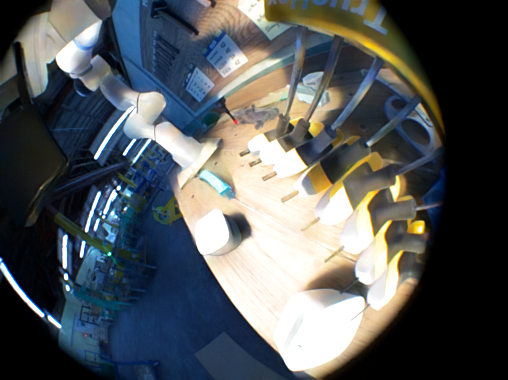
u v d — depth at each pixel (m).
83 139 2.937
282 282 0.064
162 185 4.907
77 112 1.290
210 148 0.442
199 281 0.817
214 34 0.256
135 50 0.480
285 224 0.112
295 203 0.117
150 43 0.381
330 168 0.061
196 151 0.487
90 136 3.446
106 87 0.235
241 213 0.176
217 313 0.440
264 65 0.314
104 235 2.306
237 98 0.564
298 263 0.068
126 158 8.289
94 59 0.120
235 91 0.560
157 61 0.552
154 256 1.705
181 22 0.219
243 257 0.120
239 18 0.152
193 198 0.326
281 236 0.105
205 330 0.305
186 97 0.875
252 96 0.486
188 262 1.110
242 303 0.069
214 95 0.697
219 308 0.478
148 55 0.504
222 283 0.107
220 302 0.526
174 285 0.929
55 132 0.847
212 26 0.219
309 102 0.180
